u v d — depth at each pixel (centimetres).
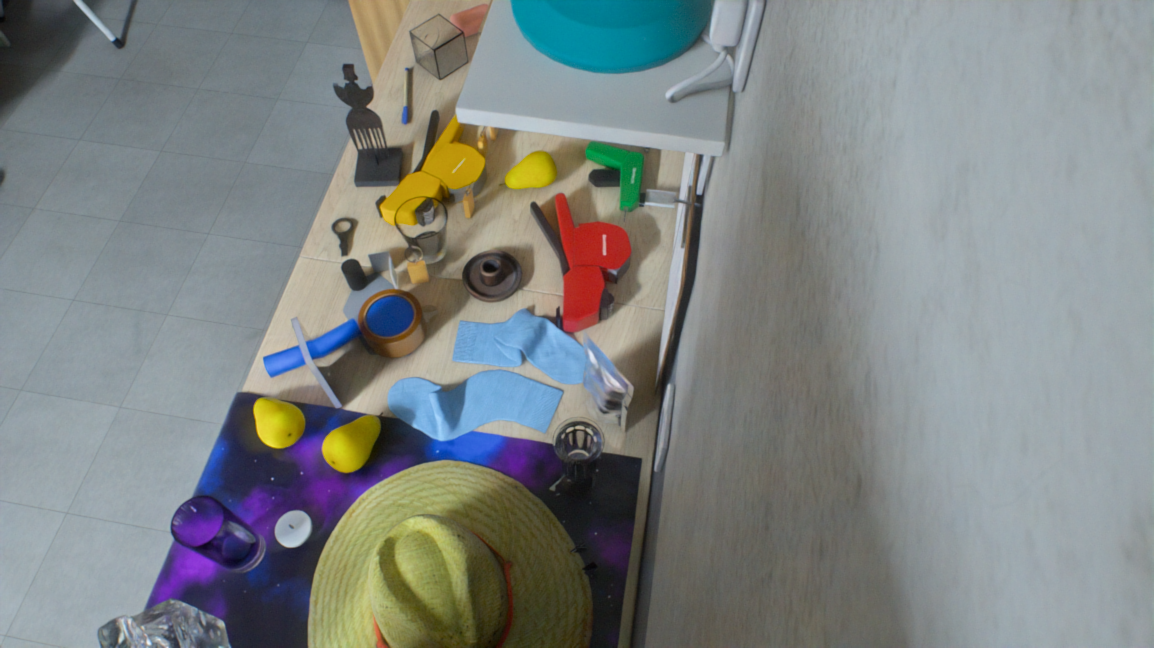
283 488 110.5
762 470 29.8
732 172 60.3
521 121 67.2
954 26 16.0
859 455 18.1
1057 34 11.5
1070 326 10.0
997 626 10.7
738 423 37.8
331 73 281.3
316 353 111.5
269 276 235.9
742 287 43.9
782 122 38.0
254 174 256.5
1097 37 10.4
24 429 209.4
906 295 16.5
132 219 246.4
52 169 256.6
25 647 181.3
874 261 19.2
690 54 71.0
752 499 31.0
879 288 18.5
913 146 17.5
